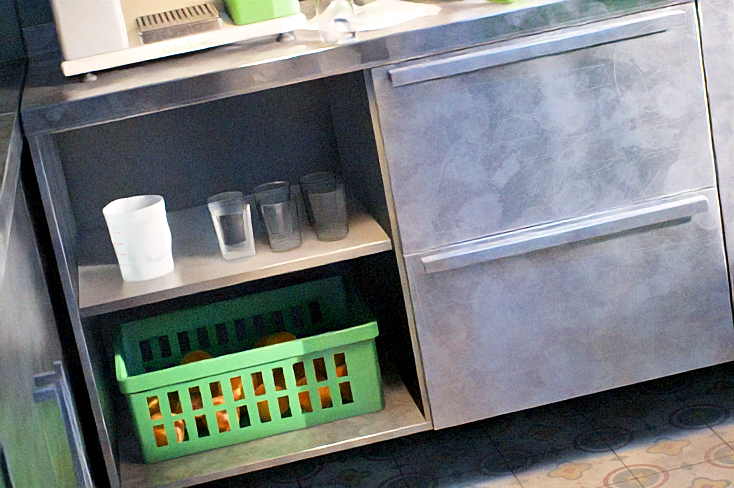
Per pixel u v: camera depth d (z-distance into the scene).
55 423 2.432
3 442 1.774
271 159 3.496
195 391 3.260
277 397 3.163
